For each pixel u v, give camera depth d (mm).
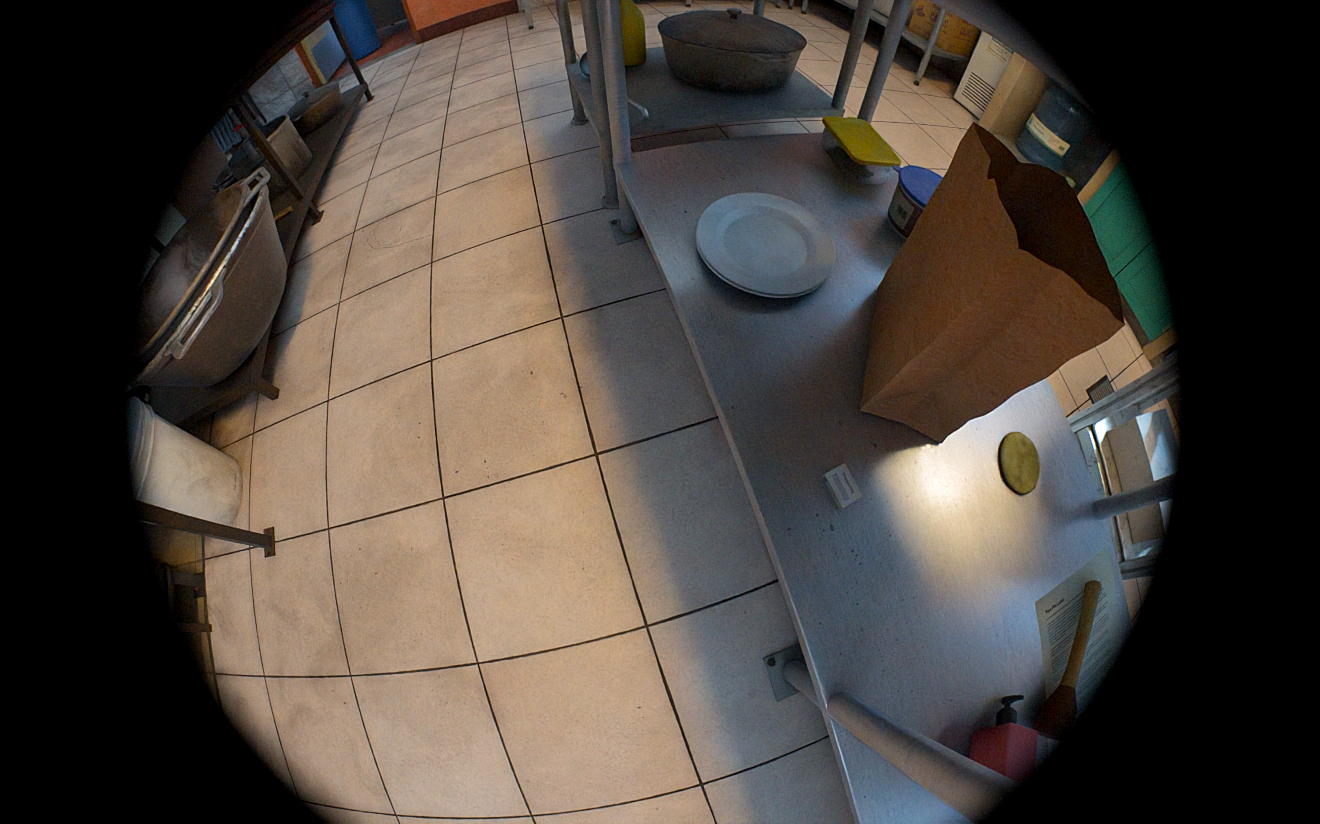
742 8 1949
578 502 737
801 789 506
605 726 574
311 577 664
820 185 761
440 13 1857
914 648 423
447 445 784
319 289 989
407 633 632
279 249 762
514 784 520
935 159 1189
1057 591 422
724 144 819
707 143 821
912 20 1358
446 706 578
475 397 825
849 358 594
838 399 568
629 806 507
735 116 864
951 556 468
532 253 980
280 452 780
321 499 735
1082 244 275
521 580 681
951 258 362
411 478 757
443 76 1592
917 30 1377
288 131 967
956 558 466
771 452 540
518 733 565
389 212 1104
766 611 651
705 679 607
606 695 598
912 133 1262
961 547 472
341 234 1086
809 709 572
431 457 774
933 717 377
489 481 754
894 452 533
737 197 699
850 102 1338
